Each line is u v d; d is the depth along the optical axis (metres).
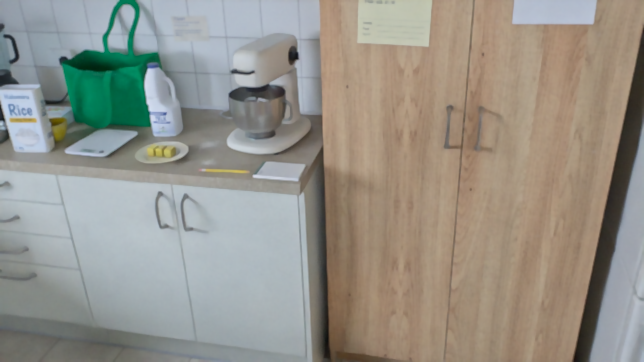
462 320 2.144
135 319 2.331
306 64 2.311
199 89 2.463
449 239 2.007
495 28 1.673
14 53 2.345
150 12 2.360
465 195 1.922
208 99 2.475
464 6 1.665
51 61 2.531
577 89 1.697
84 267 2.266
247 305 2.168
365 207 2.025
